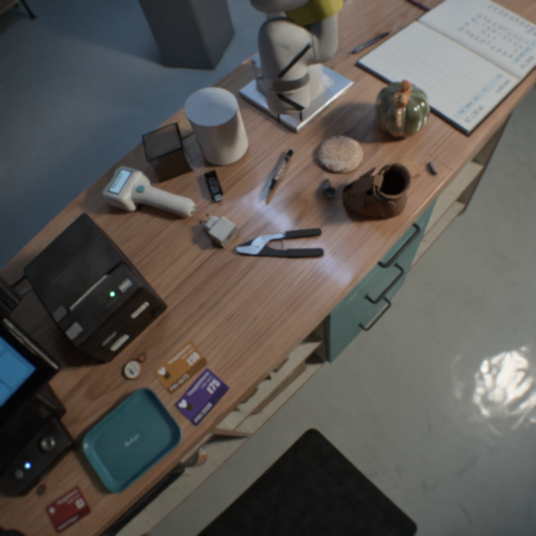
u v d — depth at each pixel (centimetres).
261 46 59.0
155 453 64.9
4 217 214.9
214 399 67.7
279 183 82.7
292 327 70.9
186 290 76.3
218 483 147.3
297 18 56.2
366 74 91.8
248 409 114.6
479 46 90.1
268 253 76.3
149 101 232.1
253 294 74.2
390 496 137.0
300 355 118.7
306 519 137.1
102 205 87.2
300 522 136.9
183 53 227.6
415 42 92.8
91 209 87.2
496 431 139.6
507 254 166.0
